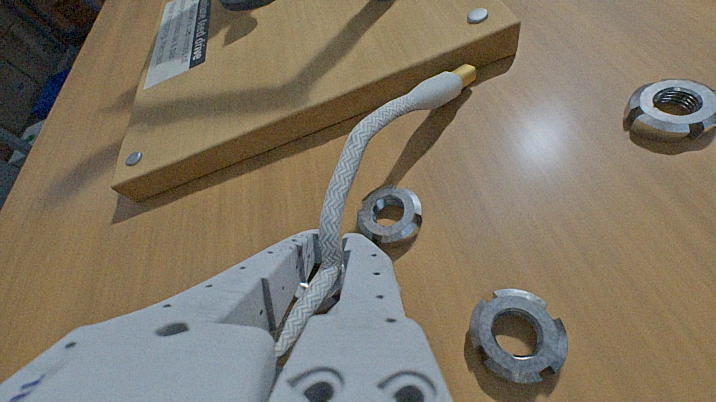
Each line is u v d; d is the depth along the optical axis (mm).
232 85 194
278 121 166
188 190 186
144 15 352
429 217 133
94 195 211
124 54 314
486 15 155
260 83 186
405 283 122
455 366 104
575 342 98
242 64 203
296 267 101
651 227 107
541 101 145
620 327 97
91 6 2308
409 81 163
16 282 191
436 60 156
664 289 98
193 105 196
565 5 170
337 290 121
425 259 124
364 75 162
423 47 159
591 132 130
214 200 175
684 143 117
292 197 160
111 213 197
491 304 103
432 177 142
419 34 165
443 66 159
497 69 162
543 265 111
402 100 128
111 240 184
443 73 149
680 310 94
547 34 164
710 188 108
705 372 86
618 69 141
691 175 111
